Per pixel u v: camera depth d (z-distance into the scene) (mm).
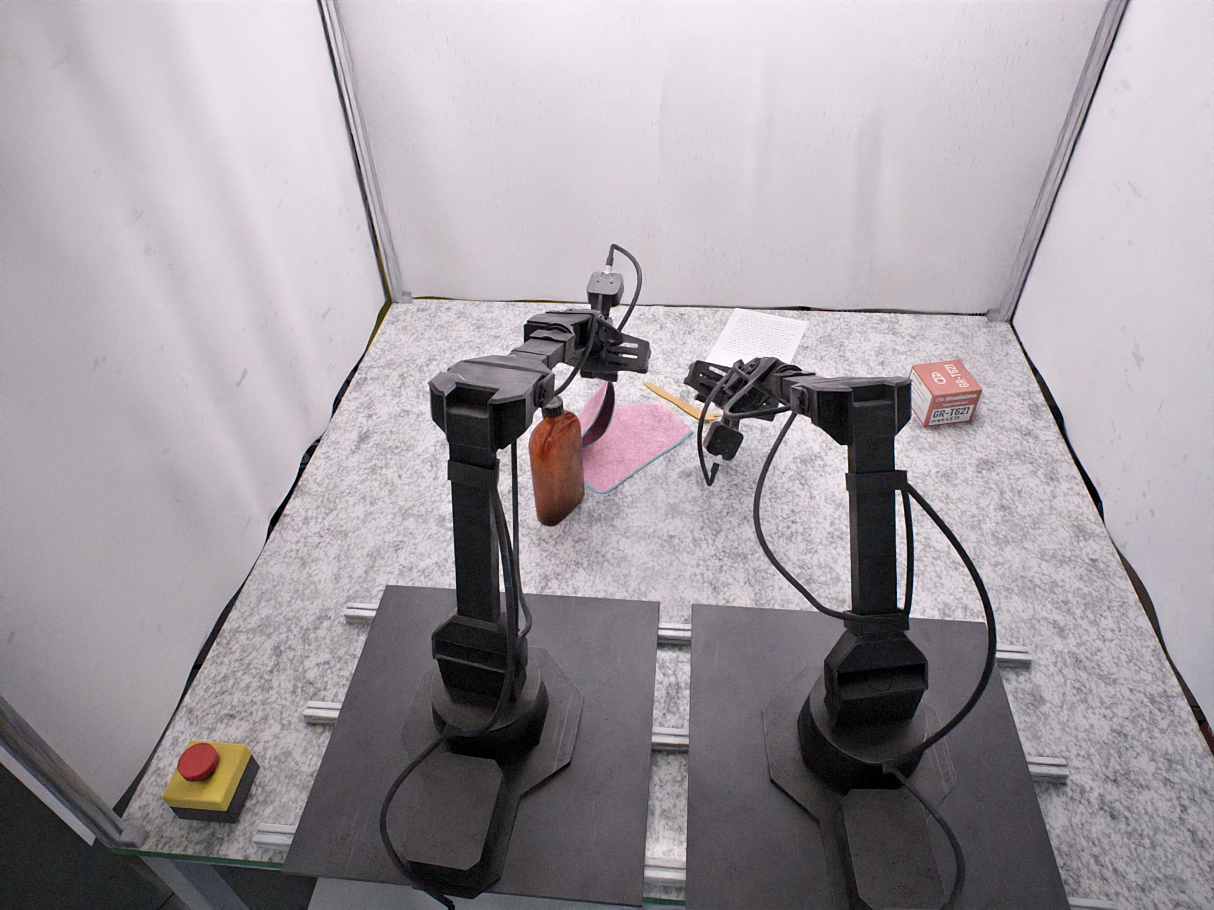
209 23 1064
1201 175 1047
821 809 891
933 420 1388
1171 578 1081
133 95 918
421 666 1046
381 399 1492
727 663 1038
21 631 789
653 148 1486
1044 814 917
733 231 1571
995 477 1305
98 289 867
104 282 877
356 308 1561
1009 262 1571
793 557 1195
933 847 868
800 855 866
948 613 1117
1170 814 914
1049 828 905
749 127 1437
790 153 1471
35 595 804
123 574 940
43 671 821
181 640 1060
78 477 863
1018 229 1525
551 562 1200
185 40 998
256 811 942
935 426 1398
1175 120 1118
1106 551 1189
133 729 962
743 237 1577
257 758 989
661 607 1136
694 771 935
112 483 914
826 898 834
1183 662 1034
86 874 1701
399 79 1438
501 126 1481
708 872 855
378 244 1749
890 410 800
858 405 798
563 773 938
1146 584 1138
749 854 868
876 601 837
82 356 855
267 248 1211
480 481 774
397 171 1563
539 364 846
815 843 874
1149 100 1178
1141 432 1162
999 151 1432
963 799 905
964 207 1501
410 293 1723
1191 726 989
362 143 1498
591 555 1208
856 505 815
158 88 964
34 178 778
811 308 1841
